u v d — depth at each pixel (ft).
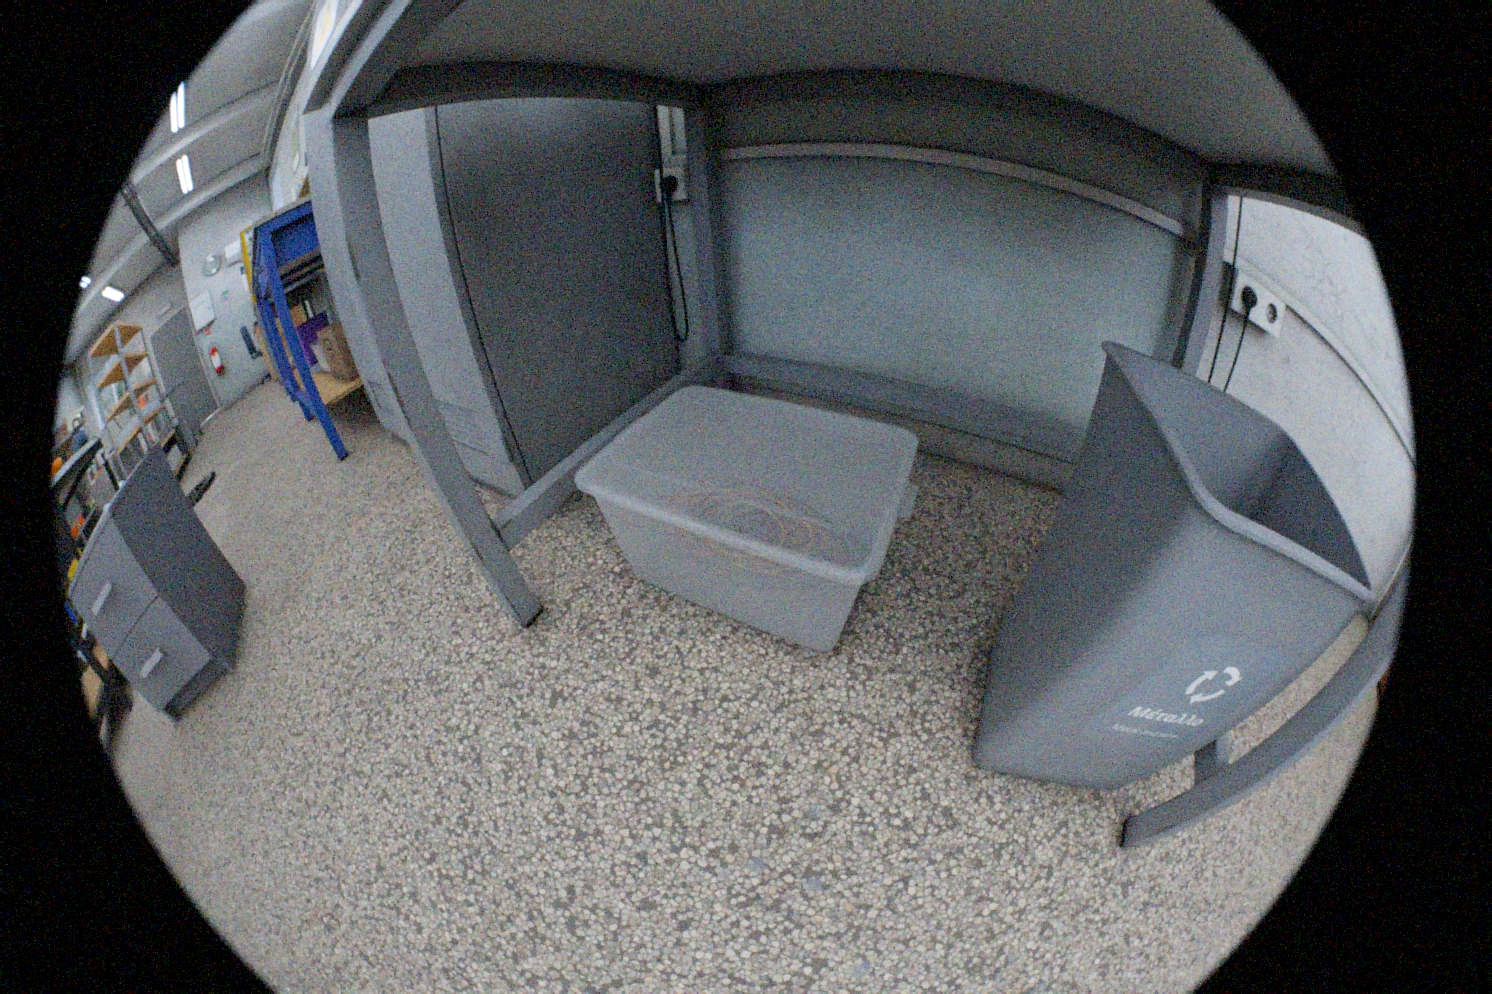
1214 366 1.195
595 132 1.841
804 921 0.880
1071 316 1.798
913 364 2.517
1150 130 0.748
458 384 2.029
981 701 1.447
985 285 1.990
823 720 1.495
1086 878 0.698
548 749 1.414
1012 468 2.528
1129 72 0.414
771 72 1.505
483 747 1.388
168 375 6.638
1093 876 0.690
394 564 2.228
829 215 2.189
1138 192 1.128
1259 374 1.071
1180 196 0.950
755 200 2.325
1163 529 0.501
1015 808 1.055
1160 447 0.549
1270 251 0.621
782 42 1.074
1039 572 1.253
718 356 2.898
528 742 1.430
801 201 2.206
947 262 2.028
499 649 1.786
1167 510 0.496
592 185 2.010
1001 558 2.029
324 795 0.982
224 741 0.882
